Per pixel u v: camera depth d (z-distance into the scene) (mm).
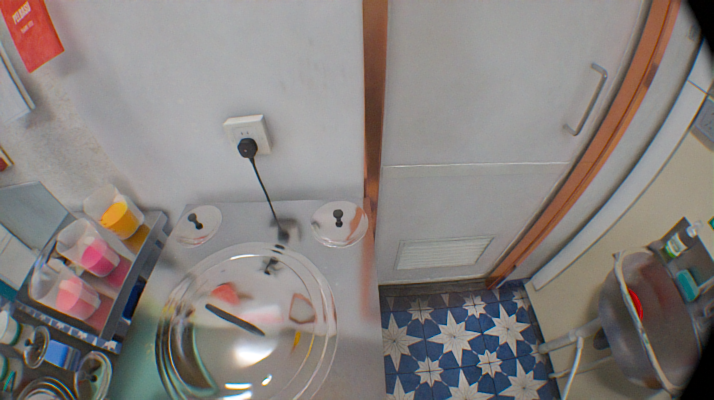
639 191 497
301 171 591
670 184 396
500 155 621
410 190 731
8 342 340
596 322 613
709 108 229
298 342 360
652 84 336
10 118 357
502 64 442
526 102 500
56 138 494
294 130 506
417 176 683
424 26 405
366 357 347
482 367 914
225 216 582
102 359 382
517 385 824
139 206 709
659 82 326
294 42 377
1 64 256
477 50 428
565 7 331
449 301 1162
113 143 521
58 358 345
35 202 720
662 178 424
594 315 665
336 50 386
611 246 628
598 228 672
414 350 1016
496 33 398
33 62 284
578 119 513
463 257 1051
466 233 902
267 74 417
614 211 600
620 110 421
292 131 508
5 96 312
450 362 955
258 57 394
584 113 454
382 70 403
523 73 450
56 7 263
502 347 959
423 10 384
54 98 407
